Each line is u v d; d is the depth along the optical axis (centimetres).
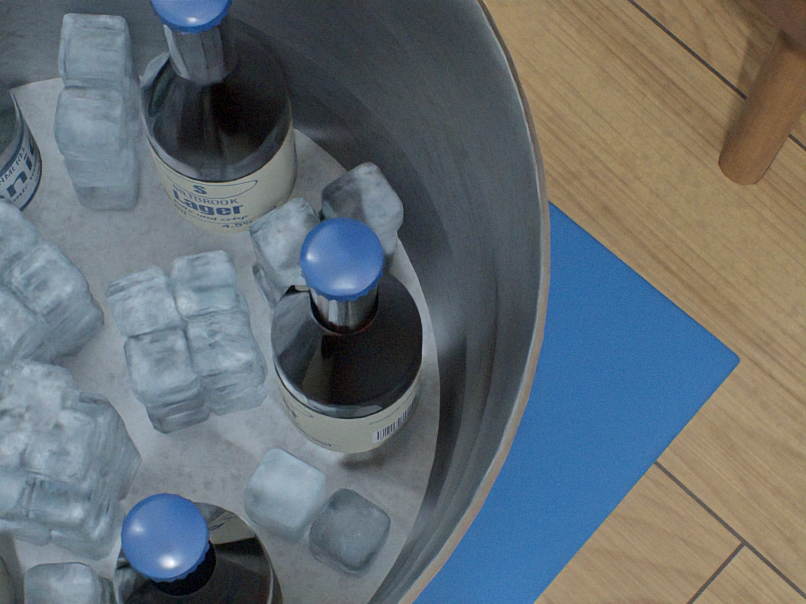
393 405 83.9
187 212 91.4
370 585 91.7
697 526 94.2
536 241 71.2
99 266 95.4
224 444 93.3
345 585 91.7
